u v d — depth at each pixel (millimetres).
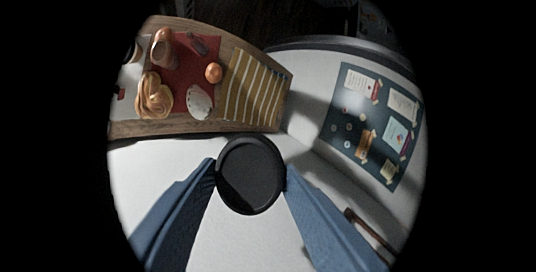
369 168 386
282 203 243
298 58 684
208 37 223
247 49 335
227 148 72
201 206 50
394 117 252
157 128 225
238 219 174
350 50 395
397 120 239
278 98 572
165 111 206
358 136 435
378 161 343
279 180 74
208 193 63
